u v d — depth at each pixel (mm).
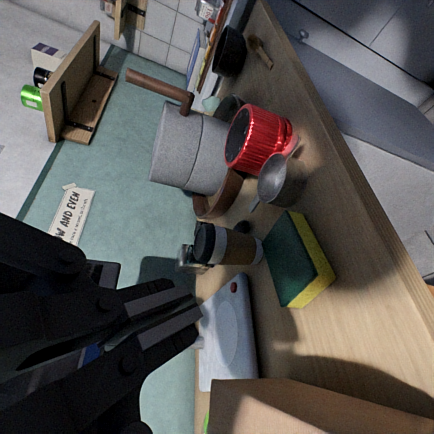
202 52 1040
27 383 269
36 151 741
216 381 246
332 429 130
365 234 235
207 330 494
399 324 192
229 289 436
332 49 844
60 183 714
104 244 666
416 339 180
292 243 283
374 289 216
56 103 719
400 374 185
